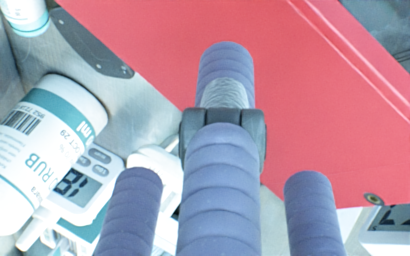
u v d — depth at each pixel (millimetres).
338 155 342
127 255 183
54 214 776
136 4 328
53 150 625
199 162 135
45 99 637
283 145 361
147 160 585
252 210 127
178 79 362
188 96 371
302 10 276
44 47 629
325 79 300
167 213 701
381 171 336
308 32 282
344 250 193
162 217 699
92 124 654
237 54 188
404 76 289
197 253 116
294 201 206
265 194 636
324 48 285
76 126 640
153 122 636
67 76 652
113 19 349
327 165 354
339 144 334
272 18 287
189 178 133
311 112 325
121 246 185
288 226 202
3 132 621
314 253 186
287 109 333
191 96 369
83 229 826
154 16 328
